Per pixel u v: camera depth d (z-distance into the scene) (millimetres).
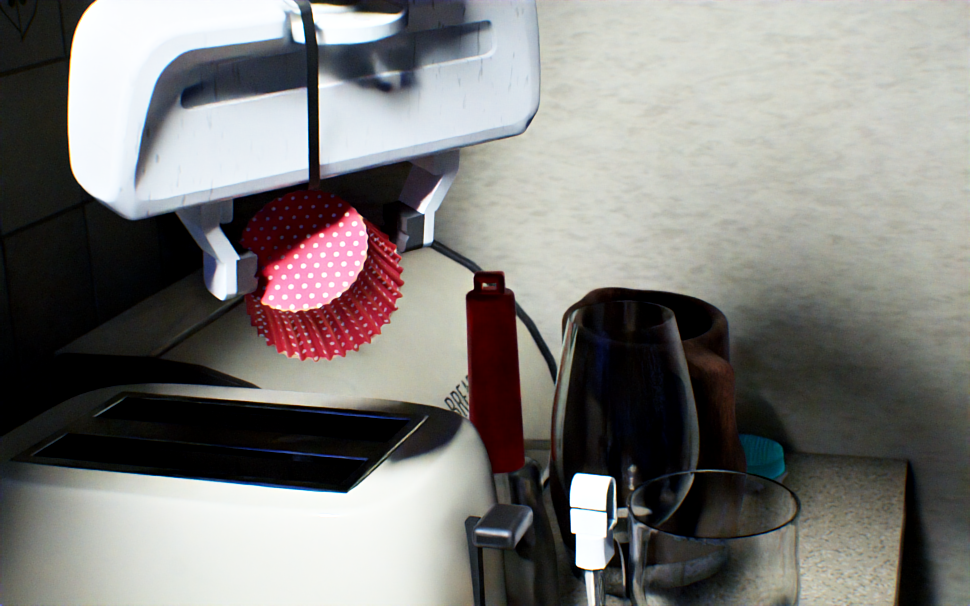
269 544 714
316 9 594
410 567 719
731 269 1231
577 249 1262
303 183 624
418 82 630
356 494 725
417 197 674
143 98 548
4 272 1116
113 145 554
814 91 1176
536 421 1201
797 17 1164
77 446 819
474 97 651
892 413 1227
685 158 1217
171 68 552
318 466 774
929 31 1142
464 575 763
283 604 718
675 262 1242
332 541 708
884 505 1150
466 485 773
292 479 781
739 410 1261
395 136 632
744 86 1189
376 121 623
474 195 1273
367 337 657
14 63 1119
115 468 767
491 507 773
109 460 815
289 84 594
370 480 740
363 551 709
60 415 847
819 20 1161
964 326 1193
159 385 888
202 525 724
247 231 650
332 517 709
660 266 1246
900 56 1152
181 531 728
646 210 1237
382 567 712
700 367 946
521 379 1199
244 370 965
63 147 1183
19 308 1135
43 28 1152
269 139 594
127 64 544
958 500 1232
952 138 1158
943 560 1249
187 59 556
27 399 1150
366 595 712
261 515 715
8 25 1110
